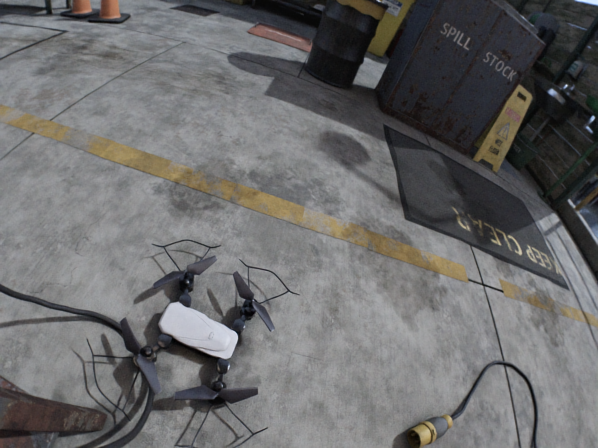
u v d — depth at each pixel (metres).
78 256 0.491
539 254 1.201
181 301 0.485
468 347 0.661
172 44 1.378
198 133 0.887
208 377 0.444
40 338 0.365
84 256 0.497
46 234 0.488
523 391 0.607
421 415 0.502
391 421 0.480
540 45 1.080
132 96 0.919
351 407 0.482
